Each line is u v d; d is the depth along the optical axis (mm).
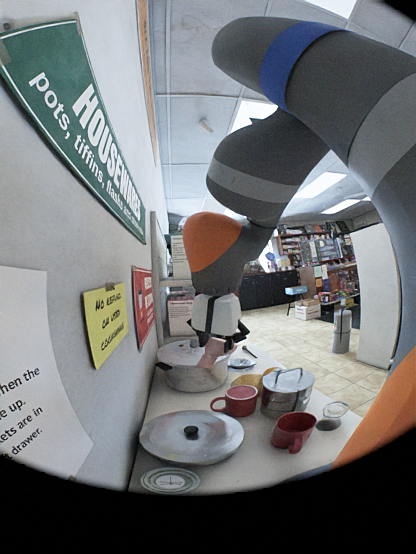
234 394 286
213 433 145
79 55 132
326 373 924
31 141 122
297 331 2257
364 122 60
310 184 3083
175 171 2624
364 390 458
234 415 234
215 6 377
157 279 929
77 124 191
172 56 868
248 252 353
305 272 3649
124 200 458
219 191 248
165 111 1486
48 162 154
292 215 5103
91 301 221
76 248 215
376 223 4701
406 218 53
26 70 73
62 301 162
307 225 5716
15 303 94
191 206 4081
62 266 177
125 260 450
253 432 150
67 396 93
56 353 119
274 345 1912
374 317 988
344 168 2442
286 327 2559
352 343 1321
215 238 336
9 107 82
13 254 109
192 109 1477
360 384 556
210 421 192
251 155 198
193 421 196
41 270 140
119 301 340
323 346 1510
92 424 85
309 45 51
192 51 822
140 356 418
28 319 101
